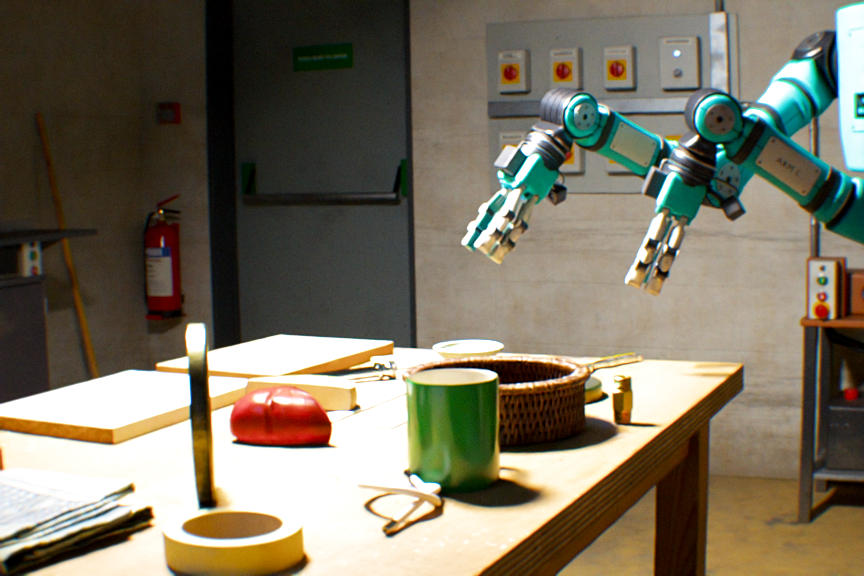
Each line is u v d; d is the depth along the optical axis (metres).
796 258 4.242
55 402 1.408
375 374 1.629
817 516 3.854
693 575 1.655
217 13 5.191
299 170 5.210
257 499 1.067
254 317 5.367
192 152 5.241
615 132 1.816
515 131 4.543
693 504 1.647
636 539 3.727
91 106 5.027
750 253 4.310
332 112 5.121
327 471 1.164
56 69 4.817
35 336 3.951
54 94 4.814
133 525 0.968
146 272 5.213
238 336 5.384
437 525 0.985
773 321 4.296
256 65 5.254
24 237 3.867
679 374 1.628
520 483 1.109
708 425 1.682
